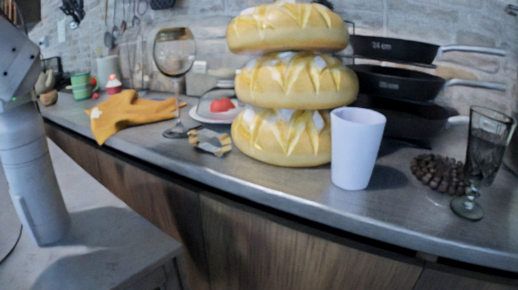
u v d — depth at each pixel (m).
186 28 0.534
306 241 0.425
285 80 0.417
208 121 0.669
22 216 0.350
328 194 0.392
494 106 0.601
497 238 0.249
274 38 0.401
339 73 0.423
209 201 0.522
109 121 0.715
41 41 2.157
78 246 0.381
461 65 0.637
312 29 0.390
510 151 0.411
